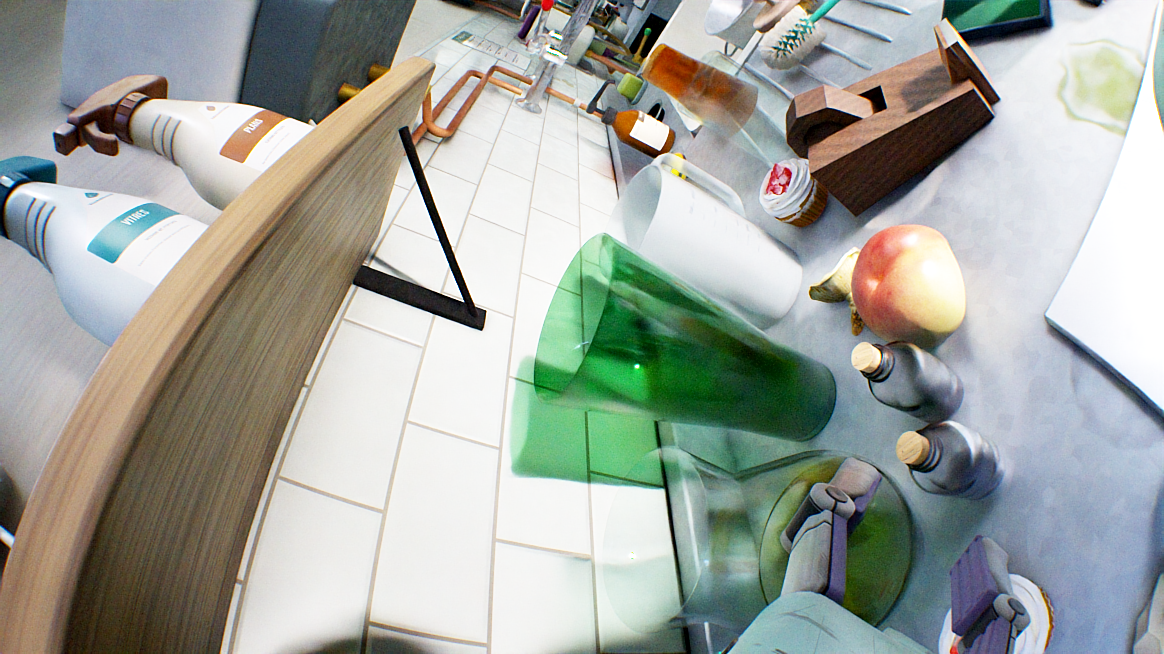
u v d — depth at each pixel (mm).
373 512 267
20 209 110
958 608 84
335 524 247
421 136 581
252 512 212
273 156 244
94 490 61
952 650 156
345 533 247
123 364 84
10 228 108
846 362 364
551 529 327
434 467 315
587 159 870
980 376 250
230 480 164
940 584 220
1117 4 157
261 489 227
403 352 370
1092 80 190
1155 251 140
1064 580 148
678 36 1210
